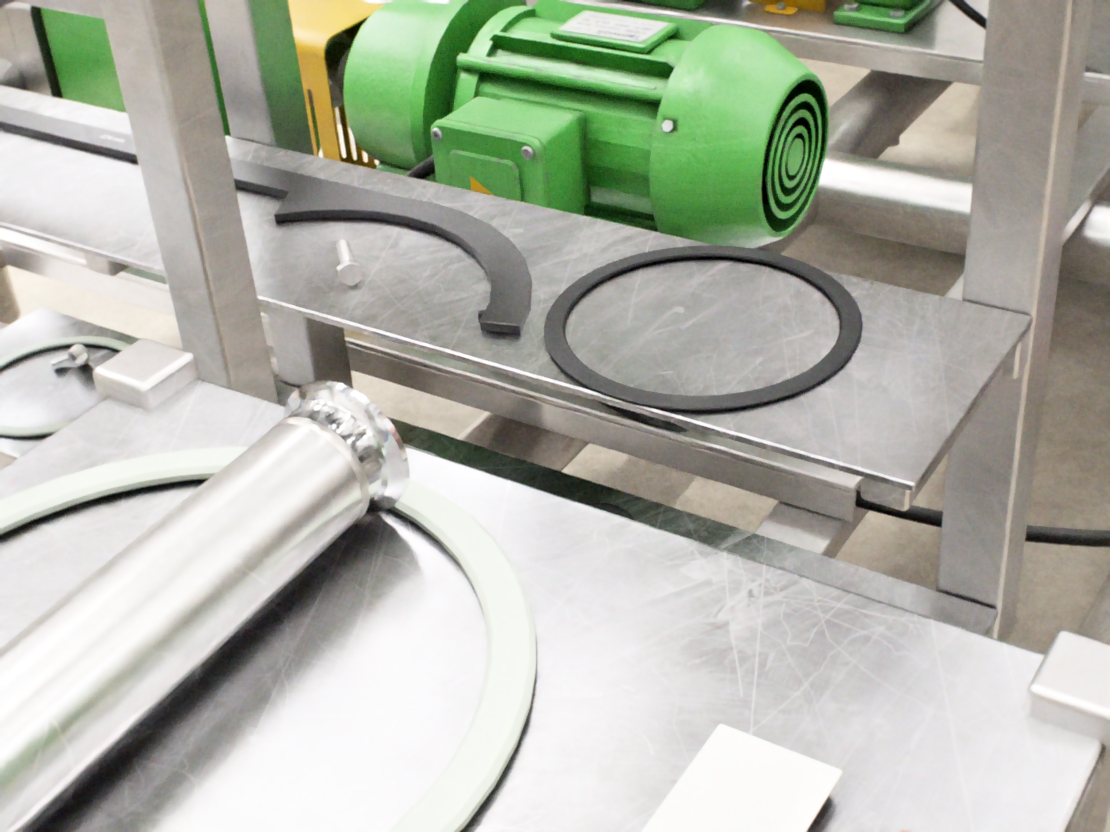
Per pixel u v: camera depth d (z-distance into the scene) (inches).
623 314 32.72
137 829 16.62
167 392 23.76
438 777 16.71
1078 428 61.81
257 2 39.49
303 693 18.18
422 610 19.27
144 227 37.71
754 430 28.88
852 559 56.08
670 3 70.17
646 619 18.85
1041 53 28.78
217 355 29.07
